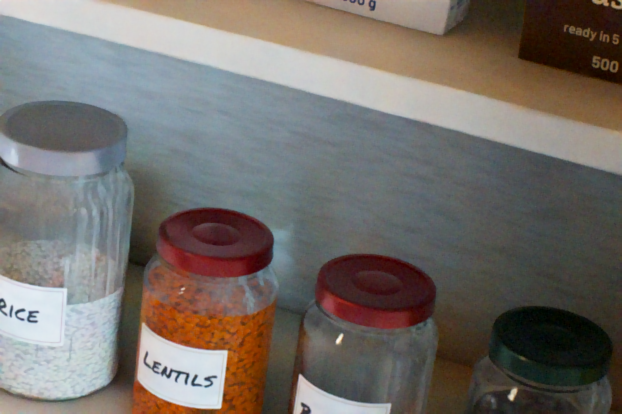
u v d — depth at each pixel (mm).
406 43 948
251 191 1293
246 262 1073
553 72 924
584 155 864
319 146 1249
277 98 1252
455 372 1242
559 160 1159
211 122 1287
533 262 1198
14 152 1106
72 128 1129
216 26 950
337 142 1241
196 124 1295
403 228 1240
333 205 1262
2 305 1147
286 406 1186
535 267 1198
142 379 1129
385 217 1244
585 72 920
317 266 1288
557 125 866
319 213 1270
